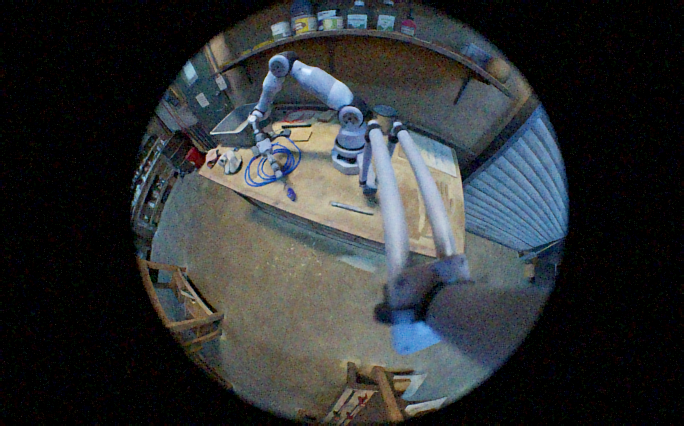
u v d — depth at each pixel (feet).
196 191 4.659
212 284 3.111
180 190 4.714
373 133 0.520
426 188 0.368
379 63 1.171
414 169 0.430
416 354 2.522
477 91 0.881
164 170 3.682
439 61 0.817
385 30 0.588
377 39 0.825
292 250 3.889
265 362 2.184
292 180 1.534
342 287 3.533
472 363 1.731
